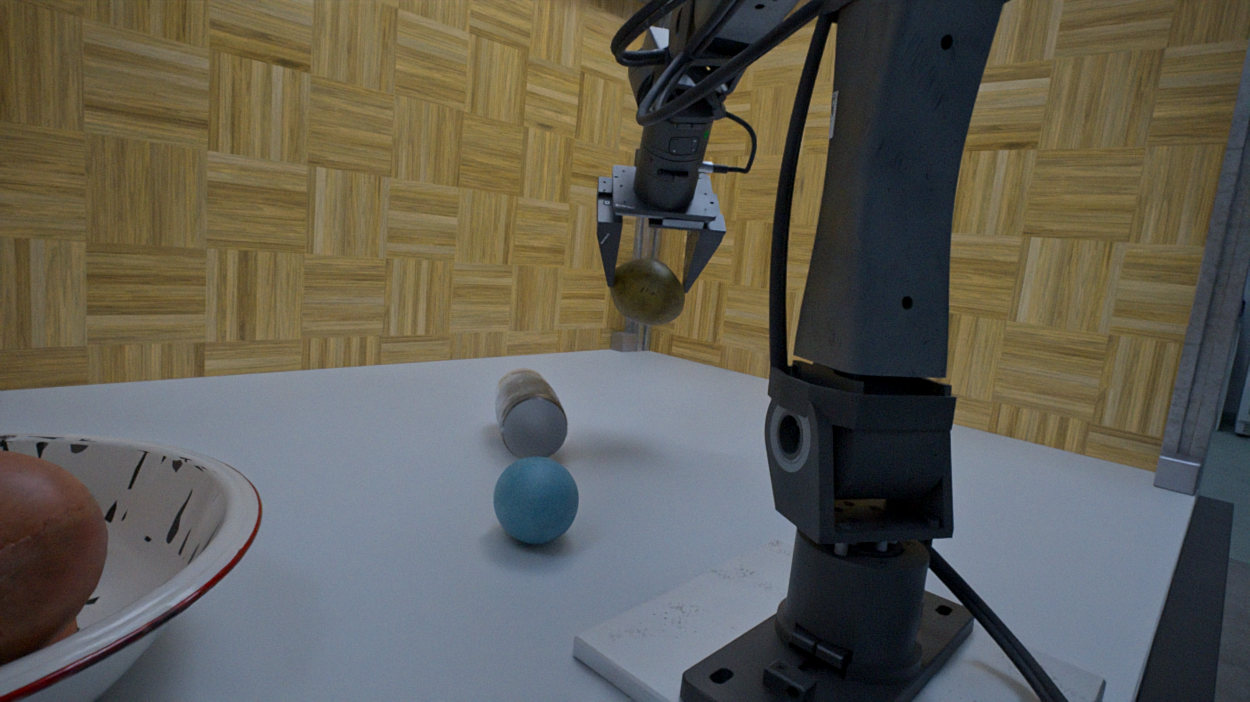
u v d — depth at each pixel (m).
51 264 0.708
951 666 0.349
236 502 0.327
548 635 0.362
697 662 0.331
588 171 1.232
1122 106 0.828
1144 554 0.555
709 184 0.685
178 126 0.768
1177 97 0.791
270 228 0.857
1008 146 0.915
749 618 0.376
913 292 0.320
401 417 0.739
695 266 0.703
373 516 0.486
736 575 0.425
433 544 0.452
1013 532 0.576
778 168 1.161
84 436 0.395
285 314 0.887
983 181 0.938
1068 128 0.867
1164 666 0.396
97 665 0.242
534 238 1.167
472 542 0.461
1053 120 0.878
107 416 0.648
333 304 0.931
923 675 0.325
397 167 0.966
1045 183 0.887
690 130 0.586
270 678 0.308
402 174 0.973
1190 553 0.575
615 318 1.349
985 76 0.932
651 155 0.613
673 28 0.560
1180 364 0.767
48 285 0.709
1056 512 0.637
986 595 0.456
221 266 0.824
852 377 0.325
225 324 0.837
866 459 0.312
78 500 0.227
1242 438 5.508
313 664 0.320
